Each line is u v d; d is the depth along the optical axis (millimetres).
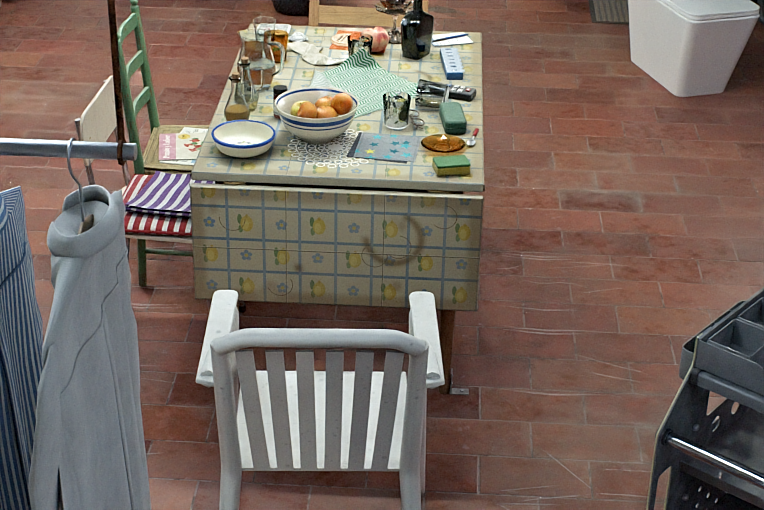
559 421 4260
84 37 6971
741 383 2695
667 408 4332
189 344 4582
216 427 4193
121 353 1772
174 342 4590
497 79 6622
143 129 6036
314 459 3326
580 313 4807
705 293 4944
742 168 5839
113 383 1709
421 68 4674
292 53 4765
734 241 5283
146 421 4211
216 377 3140
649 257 5163
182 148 4806
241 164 4006
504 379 4449
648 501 2815
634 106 6380
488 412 4292
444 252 4006
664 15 6397
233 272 4068
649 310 4835
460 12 7419
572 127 6161
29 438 1860
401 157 4066
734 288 4979
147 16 7255
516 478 4016
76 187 5544
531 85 6568
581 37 7136
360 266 4040
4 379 1714
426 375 3167
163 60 6731
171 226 4248
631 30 6779
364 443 3295
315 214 3968
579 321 4762
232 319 3453
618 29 7251
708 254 5191
